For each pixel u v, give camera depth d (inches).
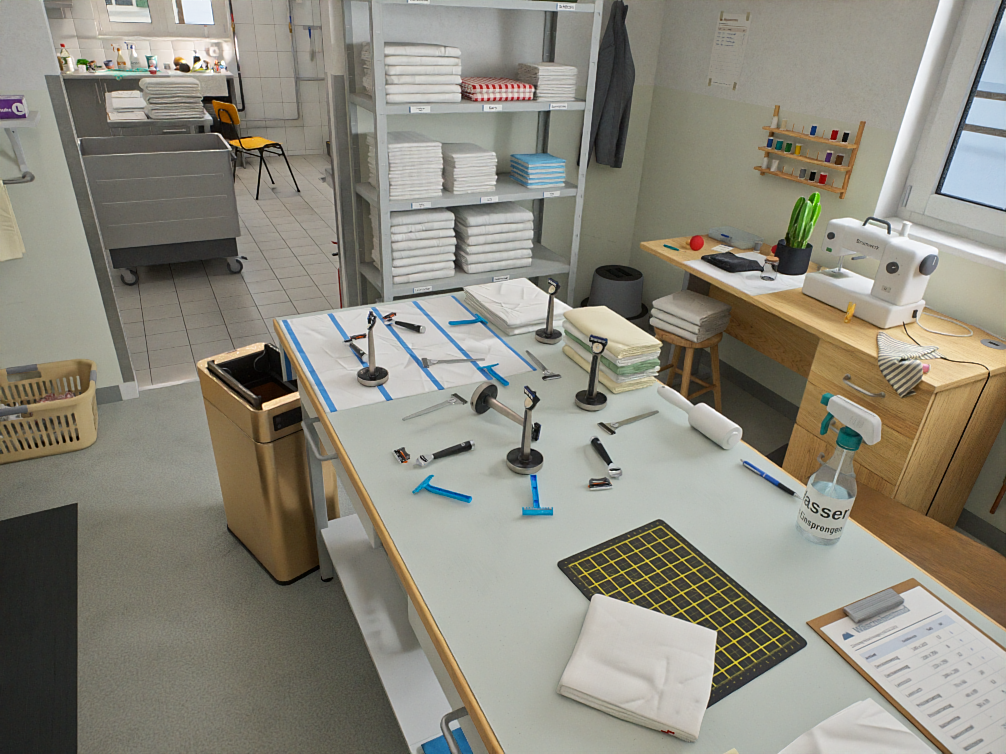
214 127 289.04
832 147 109.37
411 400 58.26
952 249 94.77
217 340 145.11
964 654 37.28
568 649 36.57
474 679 34.70
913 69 96.02
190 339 144.94
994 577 68.49
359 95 114.00
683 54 134.13
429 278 124.04
